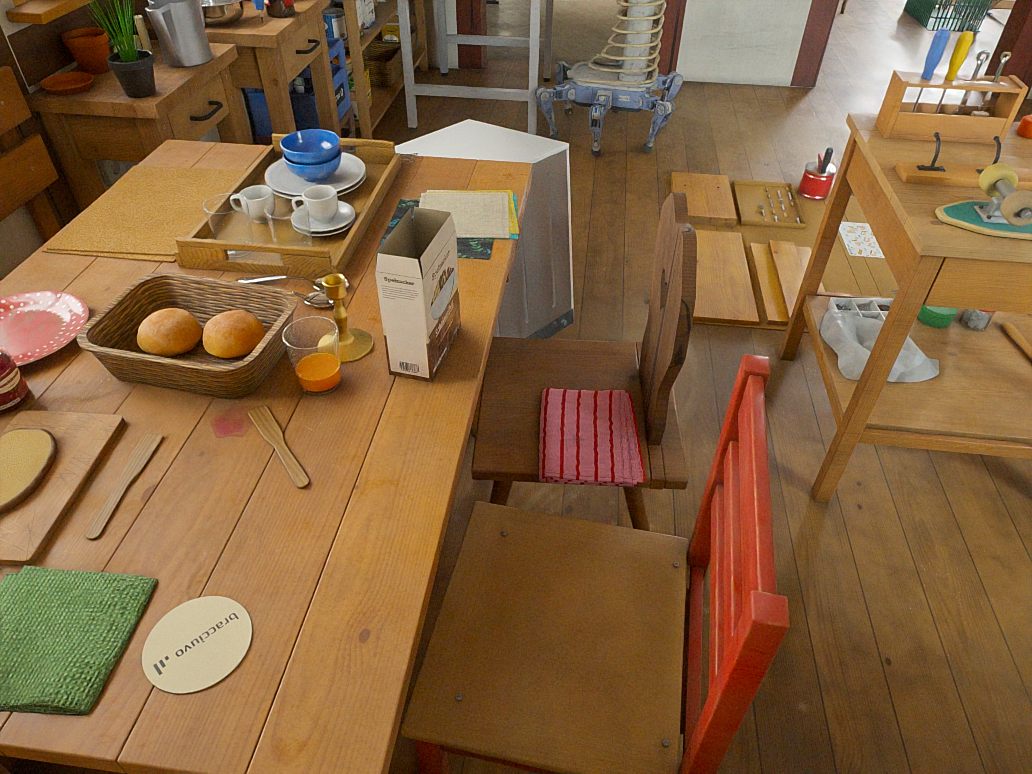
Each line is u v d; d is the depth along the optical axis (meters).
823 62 4.408
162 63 1.916
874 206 1.655
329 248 1.311
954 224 1.386
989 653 1.548
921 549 1.747
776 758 1.384
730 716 0.772
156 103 1.709
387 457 0.942
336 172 1.500
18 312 1.155
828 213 1.943
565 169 2.011
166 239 1.329
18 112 1.662
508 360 1.552
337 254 1.251
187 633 0.753
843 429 1.694
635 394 1.476
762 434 0.833
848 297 2.113
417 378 1.055
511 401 1.456
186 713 0.693
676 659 1.050
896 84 1.649
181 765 0.658
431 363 1.034
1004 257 1.337
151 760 0.661
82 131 1.807
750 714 1.446
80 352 1.098
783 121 3.714
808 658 1.536
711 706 0.785
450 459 0.941
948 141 1.687
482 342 1.124
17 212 1.743
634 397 1.469
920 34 4.855
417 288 0.947
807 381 2.202
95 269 1.266
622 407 1.423
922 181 1.519
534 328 2.188
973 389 1.806
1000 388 1.810
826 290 2.559
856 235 2.847
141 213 1.400
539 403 1.453
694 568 1.188
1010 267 1.364
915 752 1.394
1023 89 1.594
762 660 0.690
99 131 1.801
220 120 2.050
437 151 2.007
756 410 0.863
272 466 0.929
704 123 3.685
